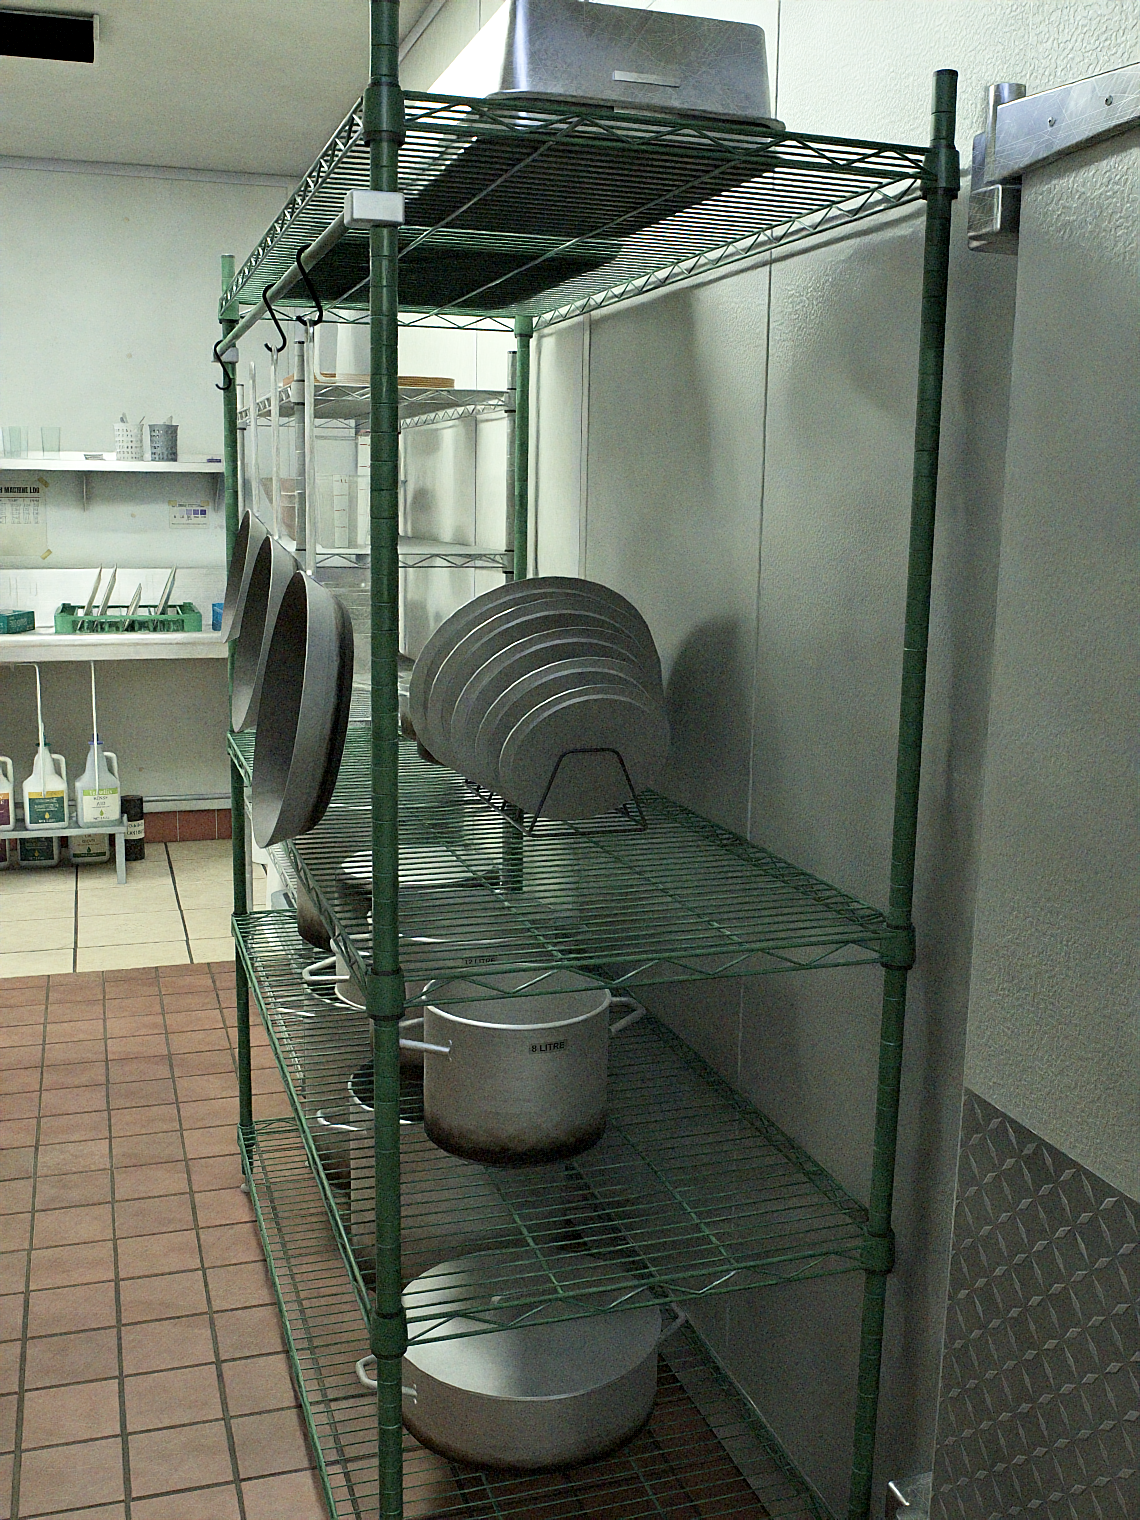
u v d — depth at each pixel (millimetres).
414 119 1241
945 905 1523
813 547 1771
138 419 5481
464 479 3384
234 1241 2701
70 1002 3954
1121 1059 1128
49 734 5573
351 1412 2198
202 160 5240
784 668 1858
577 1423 1840
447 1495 2015
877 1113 1592
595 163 1896
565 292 2448
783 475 1840
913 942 1549
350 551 2847
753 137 1452
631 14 1401
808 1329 1858
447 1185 2174
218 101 4436
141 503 5537
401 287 2414
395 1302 1433
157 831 5764
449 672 2051
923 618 1489
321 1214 2536
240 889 2790
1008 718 1254
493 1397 1819
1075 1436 1191
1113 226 1098
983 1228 1313
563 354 2658
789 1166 1896
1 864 5302
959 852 1494
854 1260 1736
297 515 2776
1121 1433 1135
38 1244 2669
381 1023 1379
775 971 1498
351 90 4301
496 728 1970
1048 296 1177
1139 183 1068
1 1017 3822
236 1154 3067
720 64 1433
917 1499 1511
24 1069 3482
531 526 2889
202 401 5544
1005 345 1384
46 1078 3432
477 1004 1942
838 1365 1783
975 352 1432
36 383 5344
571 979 1926
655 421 2244
